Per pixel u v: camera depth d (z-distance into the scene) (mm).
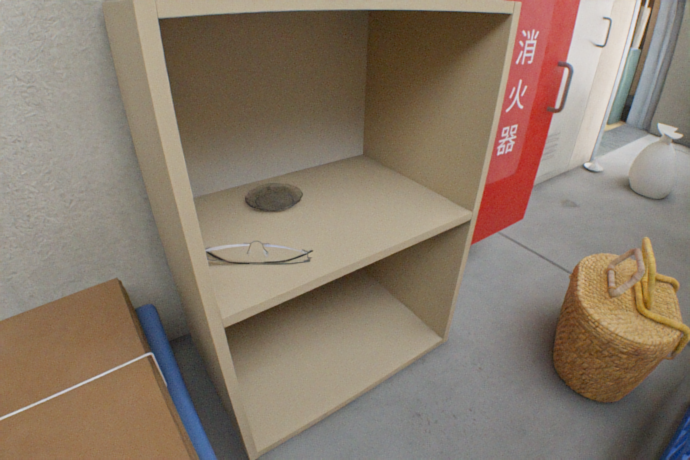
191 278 369
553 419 592
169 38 472
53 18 402
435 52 535
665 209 1212
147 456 324
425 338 725
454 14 488
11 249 485
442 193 610
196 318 473
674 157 1210
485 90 487
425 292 727
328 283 856
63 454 315
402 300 803
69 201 508
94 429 341
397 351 698
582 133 1395
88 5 418
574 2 629
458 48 501
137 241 597
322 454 548
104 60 458
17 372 386
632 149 1715
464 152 548
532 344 730
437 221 545
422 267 712
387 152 695
